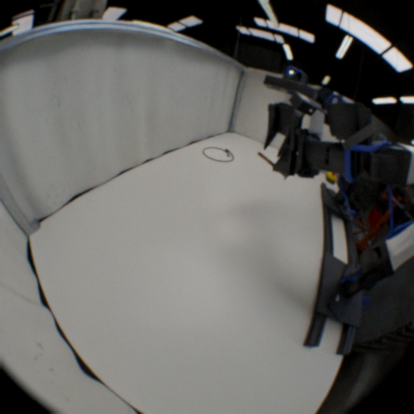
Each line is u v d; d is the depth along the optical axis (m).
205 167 0.661
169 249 0.347
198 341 0.196
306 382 0.088
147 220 0.403
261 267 0.333
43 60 0.116
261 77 0.830
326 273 0.279
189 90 0.616
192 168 0.641
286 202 0.548
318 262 0.345
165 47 0.380
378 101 1.647
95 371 0.096
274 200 0.546
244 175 0.655
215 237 0.391
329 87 5.608
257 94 0.926
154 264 0.311
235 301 0.266
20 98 0.121
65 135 0.304
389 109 2.022
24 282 0.132
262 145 1.047
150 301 0.246
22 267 0.151
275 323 0.224
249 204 0.510
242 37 6.612
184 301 0.258
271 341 0.193
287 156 0.286
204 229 0.407
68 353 0.094
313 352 0.148
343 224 0.484
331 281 0.259
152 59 0.384
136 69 0.364
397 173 0.085
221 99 0.862
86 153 0.389
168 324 0.216
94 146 0.400
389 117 2.141
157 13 3.793
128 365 0.132
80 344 0.130
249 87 0.924
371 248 0.183
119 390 0.080
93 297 0.219
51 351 0.062
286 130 0.339
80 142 0.355
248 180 0.628
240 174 0.657
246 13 2.995
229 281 0.302
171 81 0.519
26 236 0.245
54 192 0.336
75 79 0.231
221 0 2.561
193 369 0.149
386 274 0.119
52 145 0.283
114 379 0.097
